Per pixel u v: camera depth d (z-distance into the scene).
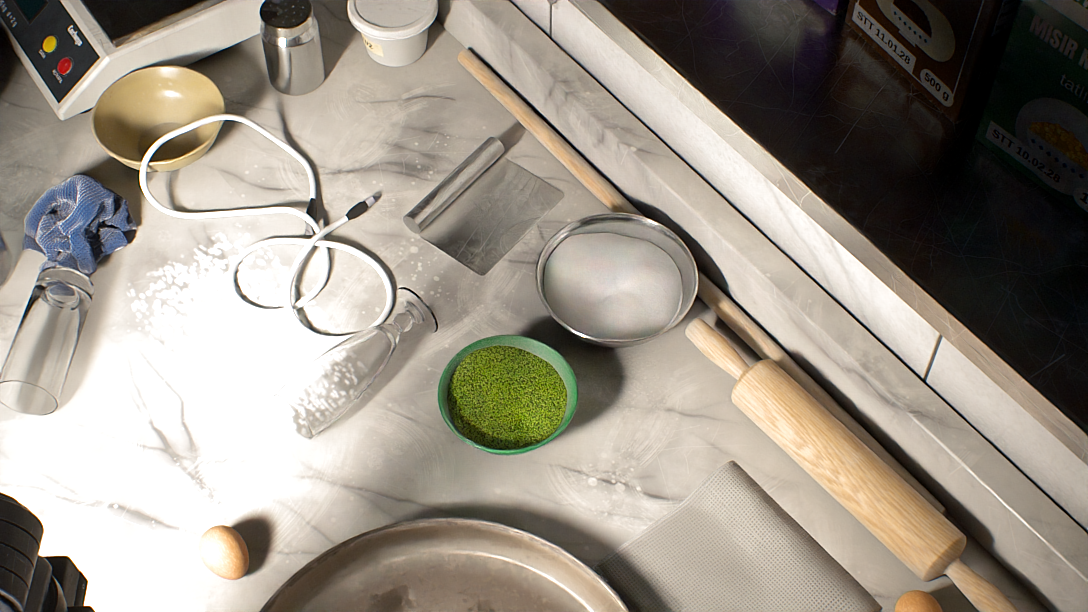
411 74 1.921
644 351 1.690
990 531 1.531
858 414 1.622
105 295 1.725
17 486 1.588
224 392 1.654
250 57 1.935
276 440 1.621
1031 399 0.967
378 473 1.600
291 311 1.700
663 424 1.637
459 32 1.936
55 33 1.872
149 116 1.864
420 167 1.836
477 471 1.603
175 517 1.569
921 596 1.480
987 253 1.015
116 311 1.713
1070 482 1.456
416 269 1.750
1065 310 0.989
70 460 1.605
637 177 1.750
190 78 1.852
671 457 1.614
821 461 1.558
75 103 1.841
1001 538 1.521
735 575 1.533
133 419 1.634
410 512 1.575
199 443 1.618
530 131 1.856
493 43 1.873
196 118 1.861
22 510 1.106
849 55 1.116
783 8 1.143
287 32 1.815
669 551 1.545
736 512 1.559
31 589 1.148
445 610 1.513
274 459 1.608
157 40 1.847
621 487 1.594
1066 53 0.963
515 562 1.542
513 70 1.867
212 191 1.812
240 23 1.905
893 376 1.567
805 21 1.135
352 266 1.752
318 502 1.580
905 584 1.535
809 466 1.570
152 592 1.522
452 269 1.750
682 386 1.664
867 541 1.561
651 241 1.729
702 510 1.571
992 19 0.998
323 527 1.564
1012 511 1.482
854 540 1.562
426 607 1.515
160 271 1.745
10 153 1.842
